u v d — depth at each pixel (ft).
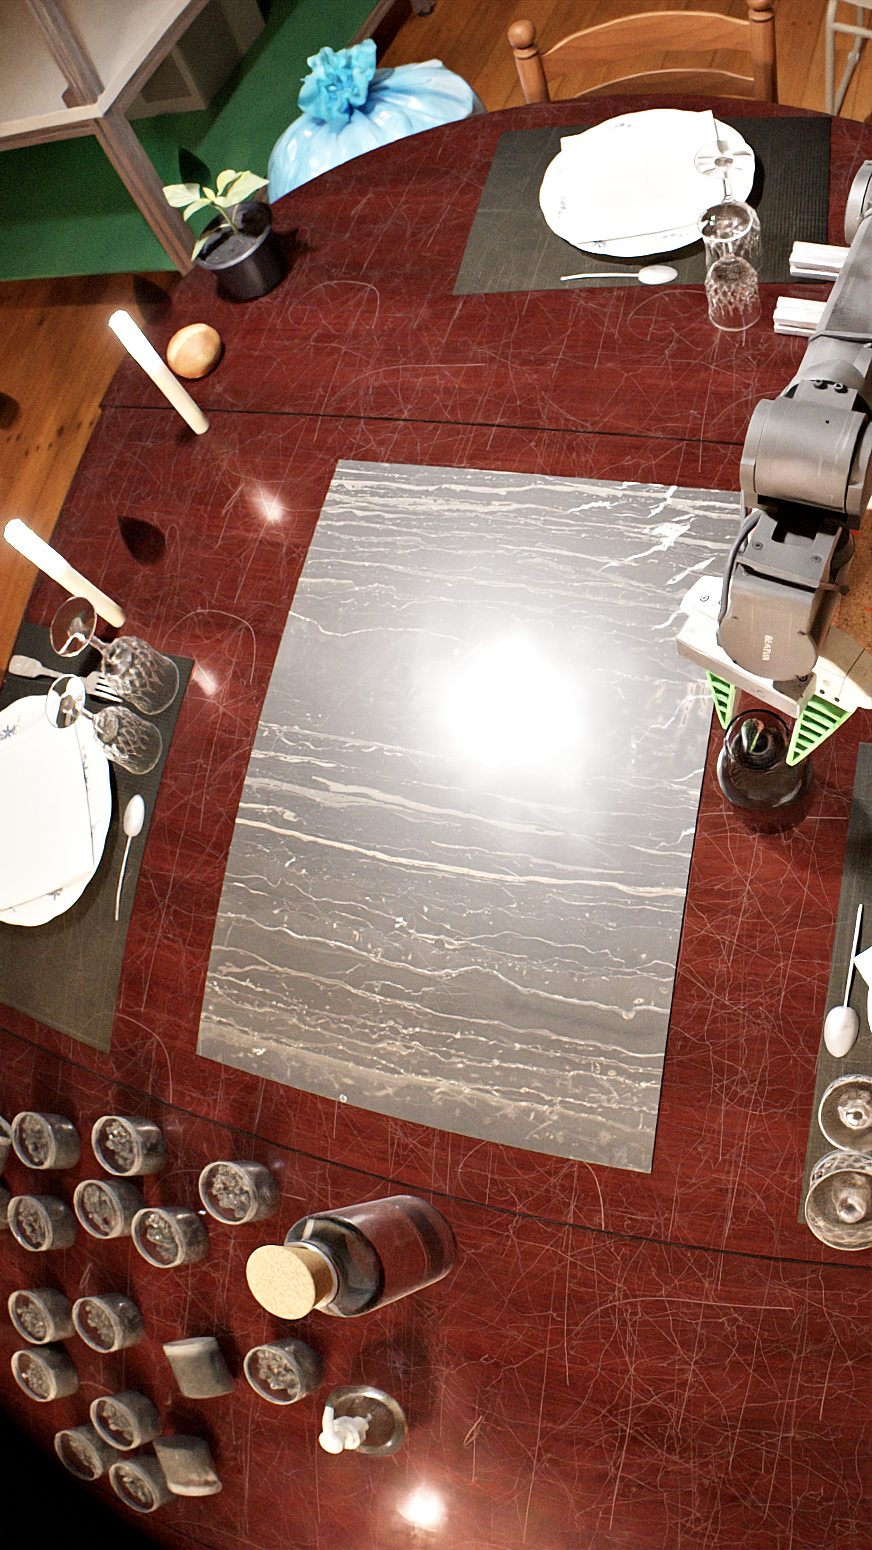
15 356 7.003
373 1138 2.700
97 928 2.887
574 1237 2.617
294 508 3.603
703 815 3.190
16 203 6.788
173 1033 2.772
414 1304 2.472
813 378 2.085
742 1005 2.949
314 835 3.093
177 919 2.941
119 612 3.346
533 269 4.069
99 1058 2.696
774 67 4.815
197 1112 2.666
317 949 2.936
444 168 4.348
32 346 7.042
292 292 4.046
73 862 2.885
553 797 3.188
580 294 4.023
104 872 2.975
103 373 6.899
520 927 3.011
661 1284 2.569
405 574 3.493
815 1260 2.622
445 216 4.216
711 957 3.007
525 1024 2.885
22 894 2.838
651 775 3.229
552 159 4.347
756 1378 2.447
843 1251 2.637
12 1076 2.610
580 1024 2.895
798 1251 2.633
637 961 2.985
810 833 3.176
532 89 4.593
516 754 3.241
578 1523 2.169
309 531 3.564
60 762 3.049
